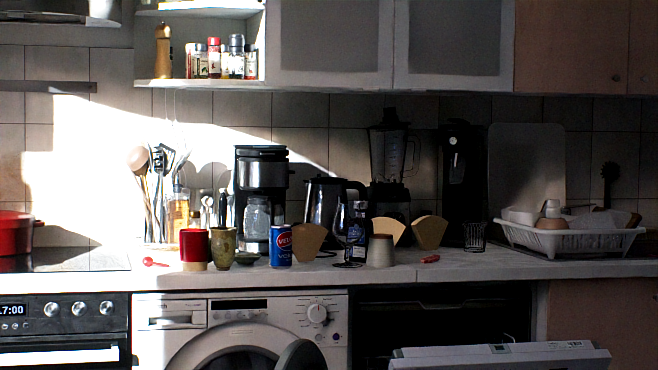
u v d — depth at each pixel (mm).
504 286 2927
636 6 3173
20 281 2508
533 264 2895
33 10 2605
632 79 3187
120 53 3142
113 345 2595
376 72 2979
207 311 2650
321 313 2696
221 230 2652
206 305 2640
